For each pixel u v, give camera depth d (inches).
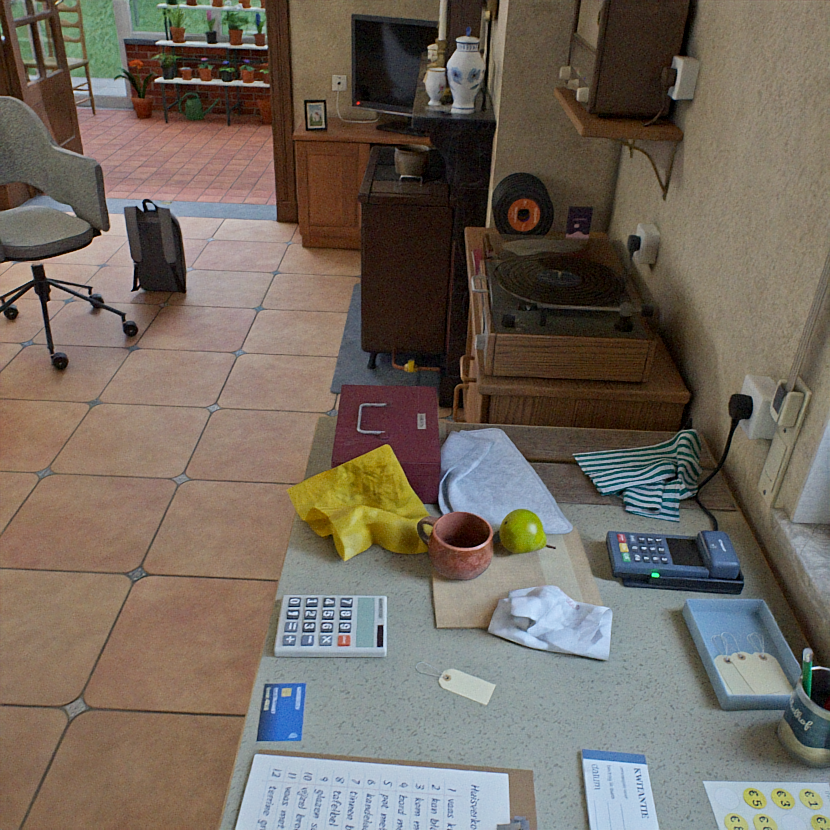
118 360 130.50
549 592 44.59
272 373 128.56
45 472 104.26
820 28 47.72
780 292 51.51
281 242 179.55
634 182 89.08
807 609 46.23
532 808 35.47
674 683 41.73
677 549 48.59
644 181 84.99
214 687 76.39
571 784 36.65
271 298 153.40
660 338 73.96
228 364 130.61
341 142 164.01
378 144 180.73
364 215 116.68
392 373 129.40
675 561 47.67
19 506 98.25
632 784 36.45
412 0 166.43
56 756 69.67
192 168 227.89
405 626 44.45
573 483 56.08
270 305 150.67
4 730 71.68
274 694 40.26
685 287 70.20
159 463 106.79
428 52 135.25
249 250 174.59
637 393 65.41
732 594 47.46
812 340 47.03
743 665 42.55
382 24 160.93
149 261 151.15
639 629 44.85
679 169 73.33
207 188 212.32
